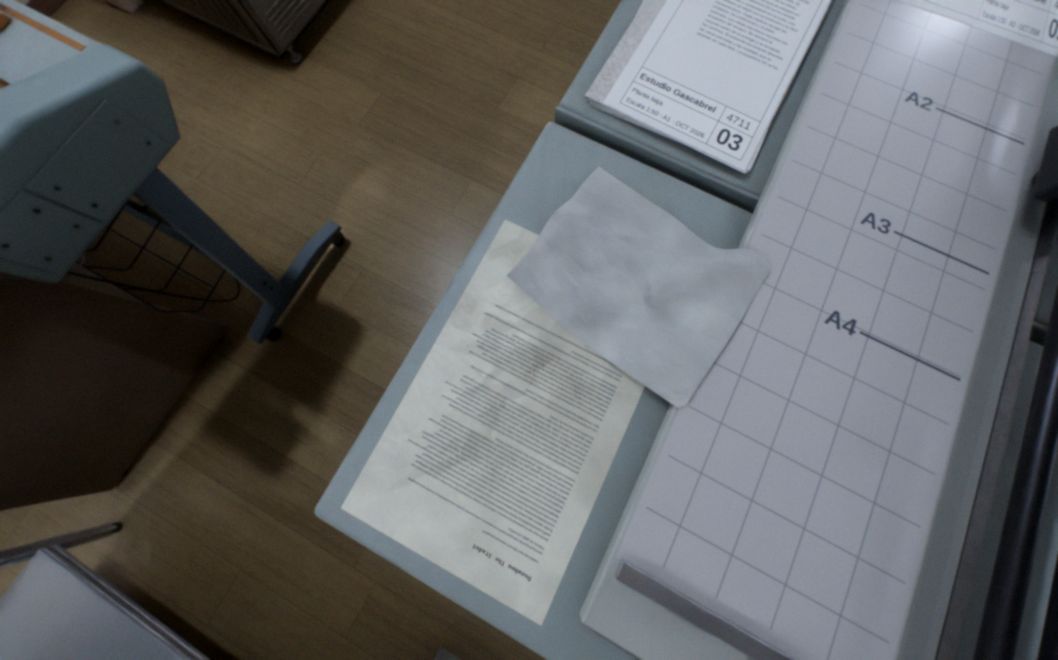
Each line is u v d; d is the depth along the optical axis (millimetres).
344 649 1222
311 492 1326
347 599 1253
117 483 1330
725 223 410
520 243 403
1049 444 281
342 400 1396
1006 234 384
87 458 1190
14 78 681
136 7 1789
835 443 338
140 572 1269
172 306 1473
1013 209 390
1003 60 432
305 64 1728
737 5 464
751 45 450
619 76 440
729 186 422
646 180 421
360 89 1699
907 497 328
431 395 368
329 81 1708
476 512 345
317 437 1367
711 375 351
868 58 432
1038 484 275
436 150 1631
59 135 621
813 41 464
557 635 324
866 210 389
